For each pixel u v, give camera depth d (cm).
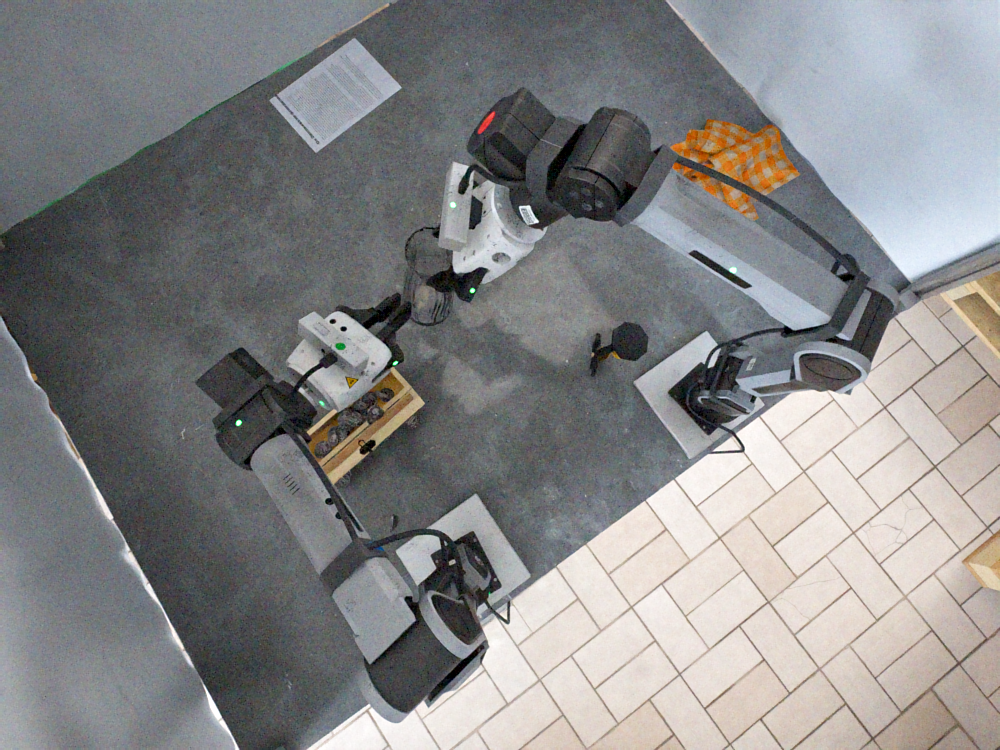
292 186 96.4
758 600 169.3
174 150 97.8
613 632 167.9
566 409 89.0
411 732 163.1
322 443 86.6
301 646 82.8
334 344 60.2
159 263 93.9
